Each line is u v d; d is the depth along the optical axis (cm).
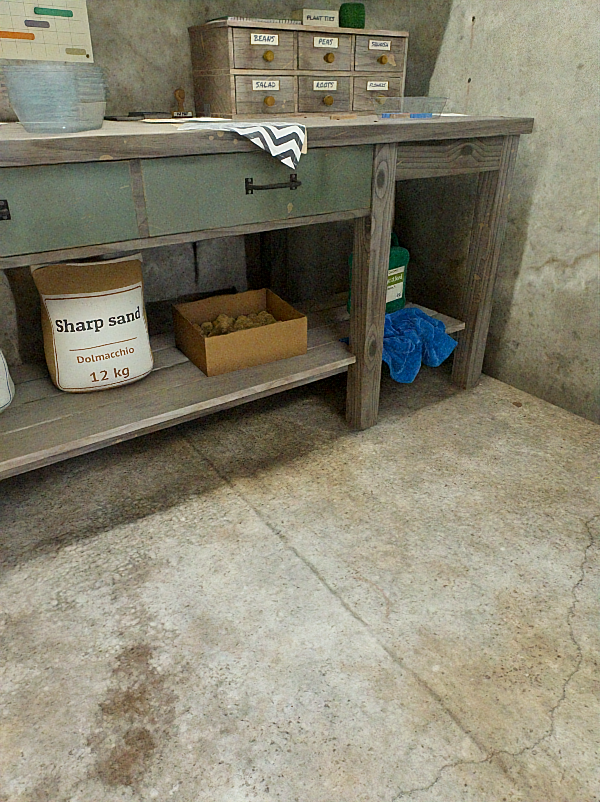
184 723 91.4
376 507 138.7
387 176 138.1
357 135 125.7
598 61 145.6
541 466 153.7
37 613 110.7
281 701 94.7
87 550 125.8
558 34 151.8
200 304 165.1
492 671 99.6
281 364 155.8
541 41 155.9
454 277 203.0
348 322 183.9
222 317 164.6
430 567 121.3
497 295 190.1
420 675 98.9
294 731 90.3
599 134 150.1
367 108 167.3
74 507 138.8
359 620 109.2
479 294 176.9
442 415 177.9
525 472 151.3
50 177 97.3
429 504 139.7
